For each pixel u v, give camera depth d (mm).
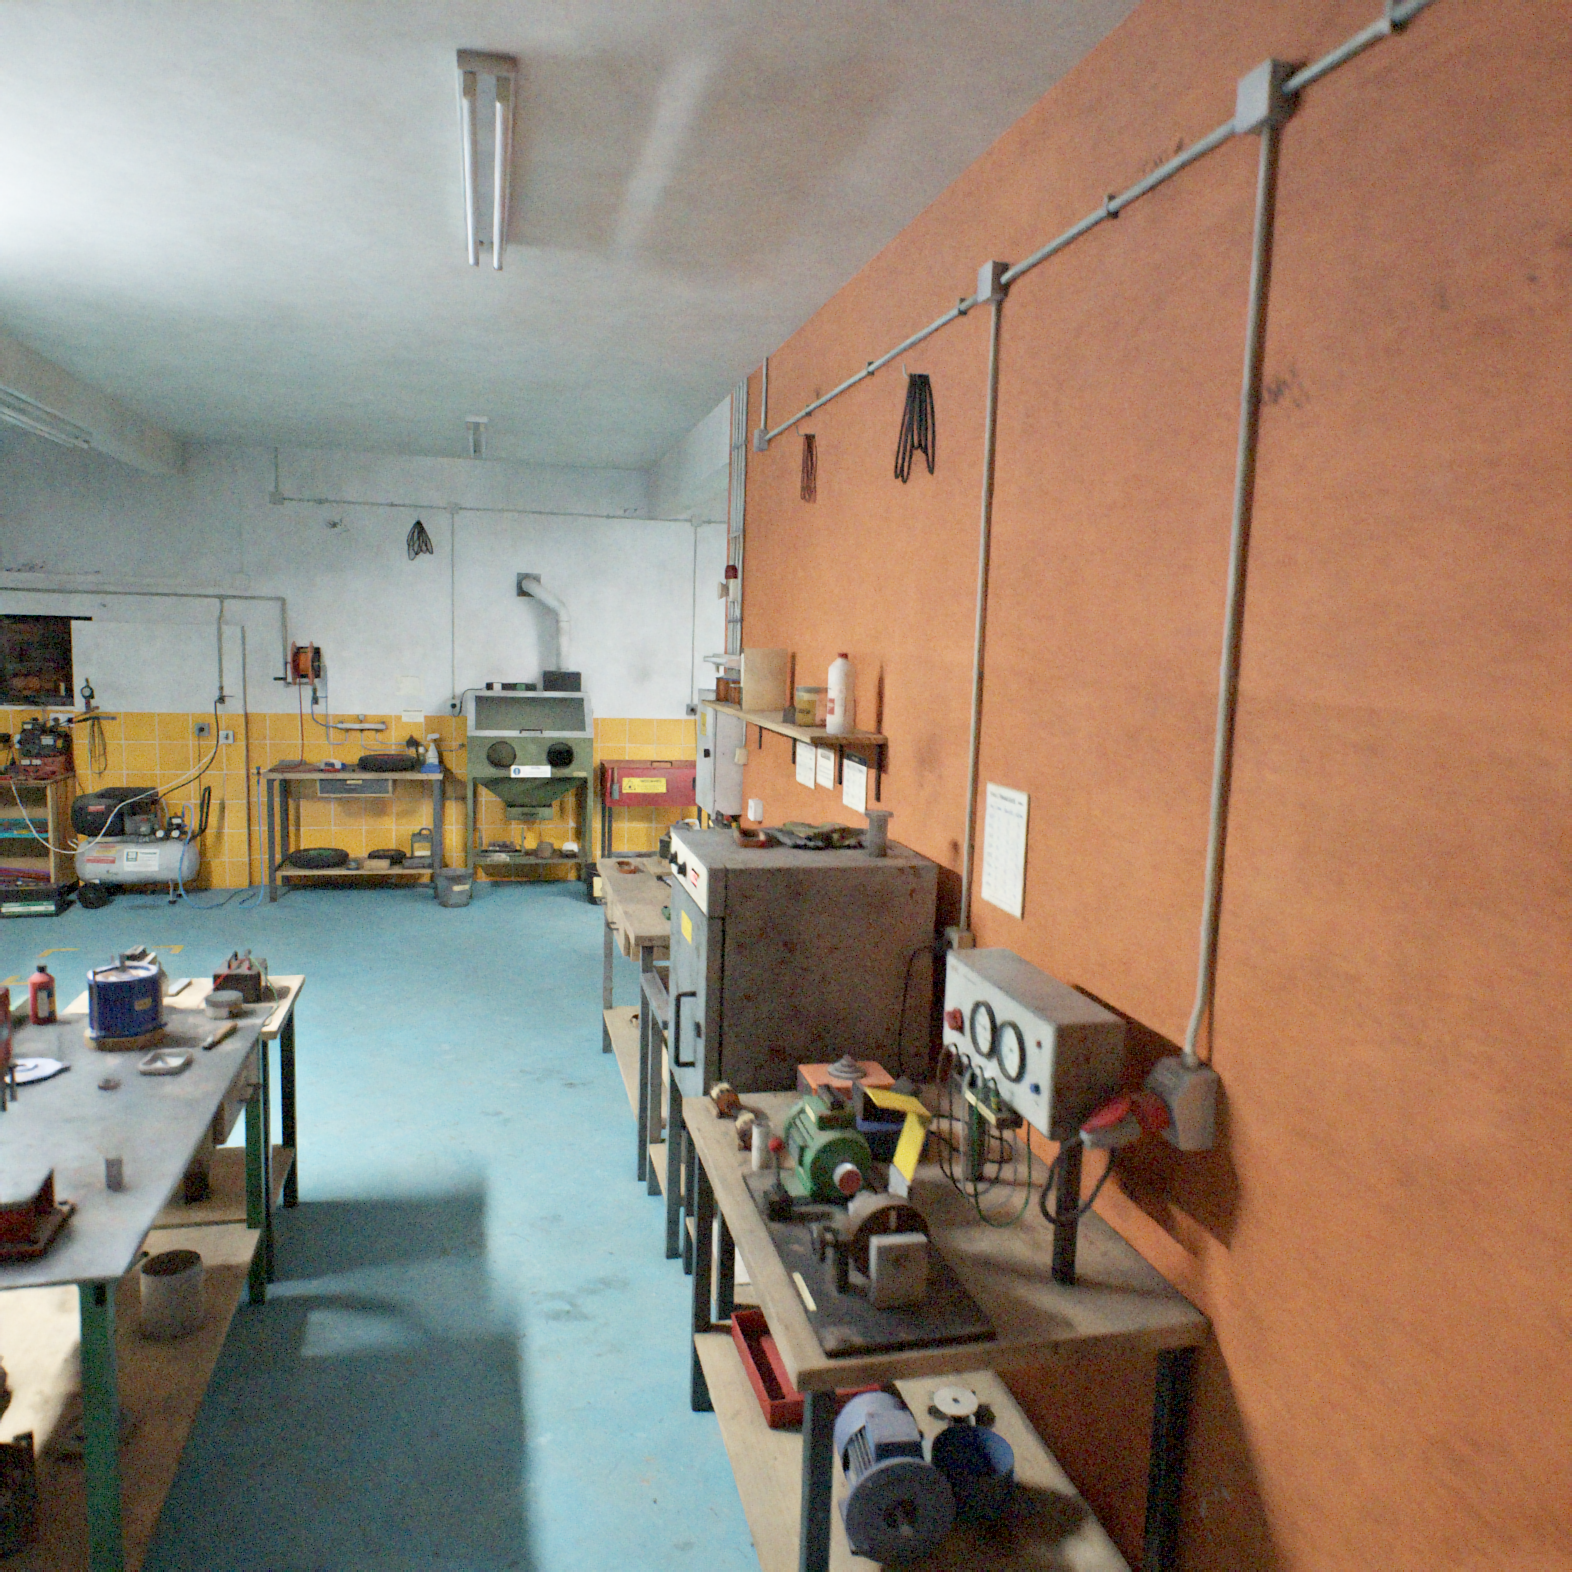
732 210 3311
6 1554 2082
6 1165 2242
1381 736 1592
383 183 3190
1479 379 1435
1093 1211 2323
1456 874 1468
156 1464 2322
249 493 8107
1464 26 1458
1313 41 1724
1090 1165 2356
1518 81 1381
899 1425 2208
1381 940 1591
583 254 3740
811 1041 2933
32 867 8023
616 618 8791
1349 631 1651
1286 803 1780
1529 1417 1365
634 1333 3186
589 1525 2498
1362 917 1626
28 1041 2893
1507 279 1396
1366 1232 1618
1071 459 2434
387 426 7115
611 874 4896
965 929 2939
